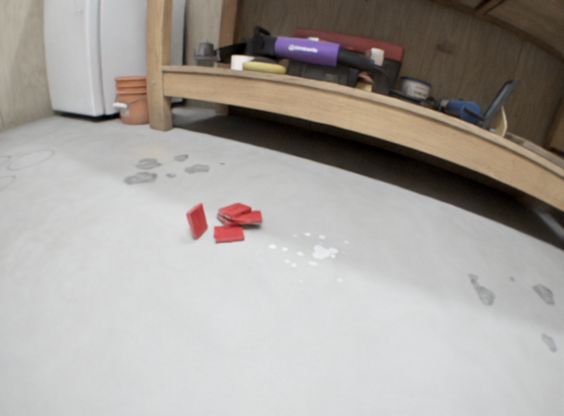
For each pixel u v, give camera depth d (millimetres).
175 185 479
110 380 161
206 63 665
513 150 426
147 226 355
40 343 161
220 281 290
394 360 223
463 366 213
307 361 217
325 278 321
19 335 155
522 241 508
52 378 139
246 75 596
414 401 182
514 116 734
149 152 620
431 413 169
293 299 283
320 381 200
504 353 223
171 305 247
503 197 828
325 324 258
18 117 775
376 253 384
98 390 149
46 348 159
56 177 435
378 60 639
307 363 215
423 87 651
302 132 1060
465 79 764
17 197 345
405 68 847
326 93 554
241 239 360
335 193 557
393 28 781
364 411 175
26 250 251
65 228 310
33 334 164
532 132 721
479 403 170
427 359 224
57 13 599
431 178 810
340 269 340
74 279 240
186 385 177
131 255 297
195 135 804
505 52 629
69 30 625
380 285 321
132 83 752
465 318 277
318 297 291
